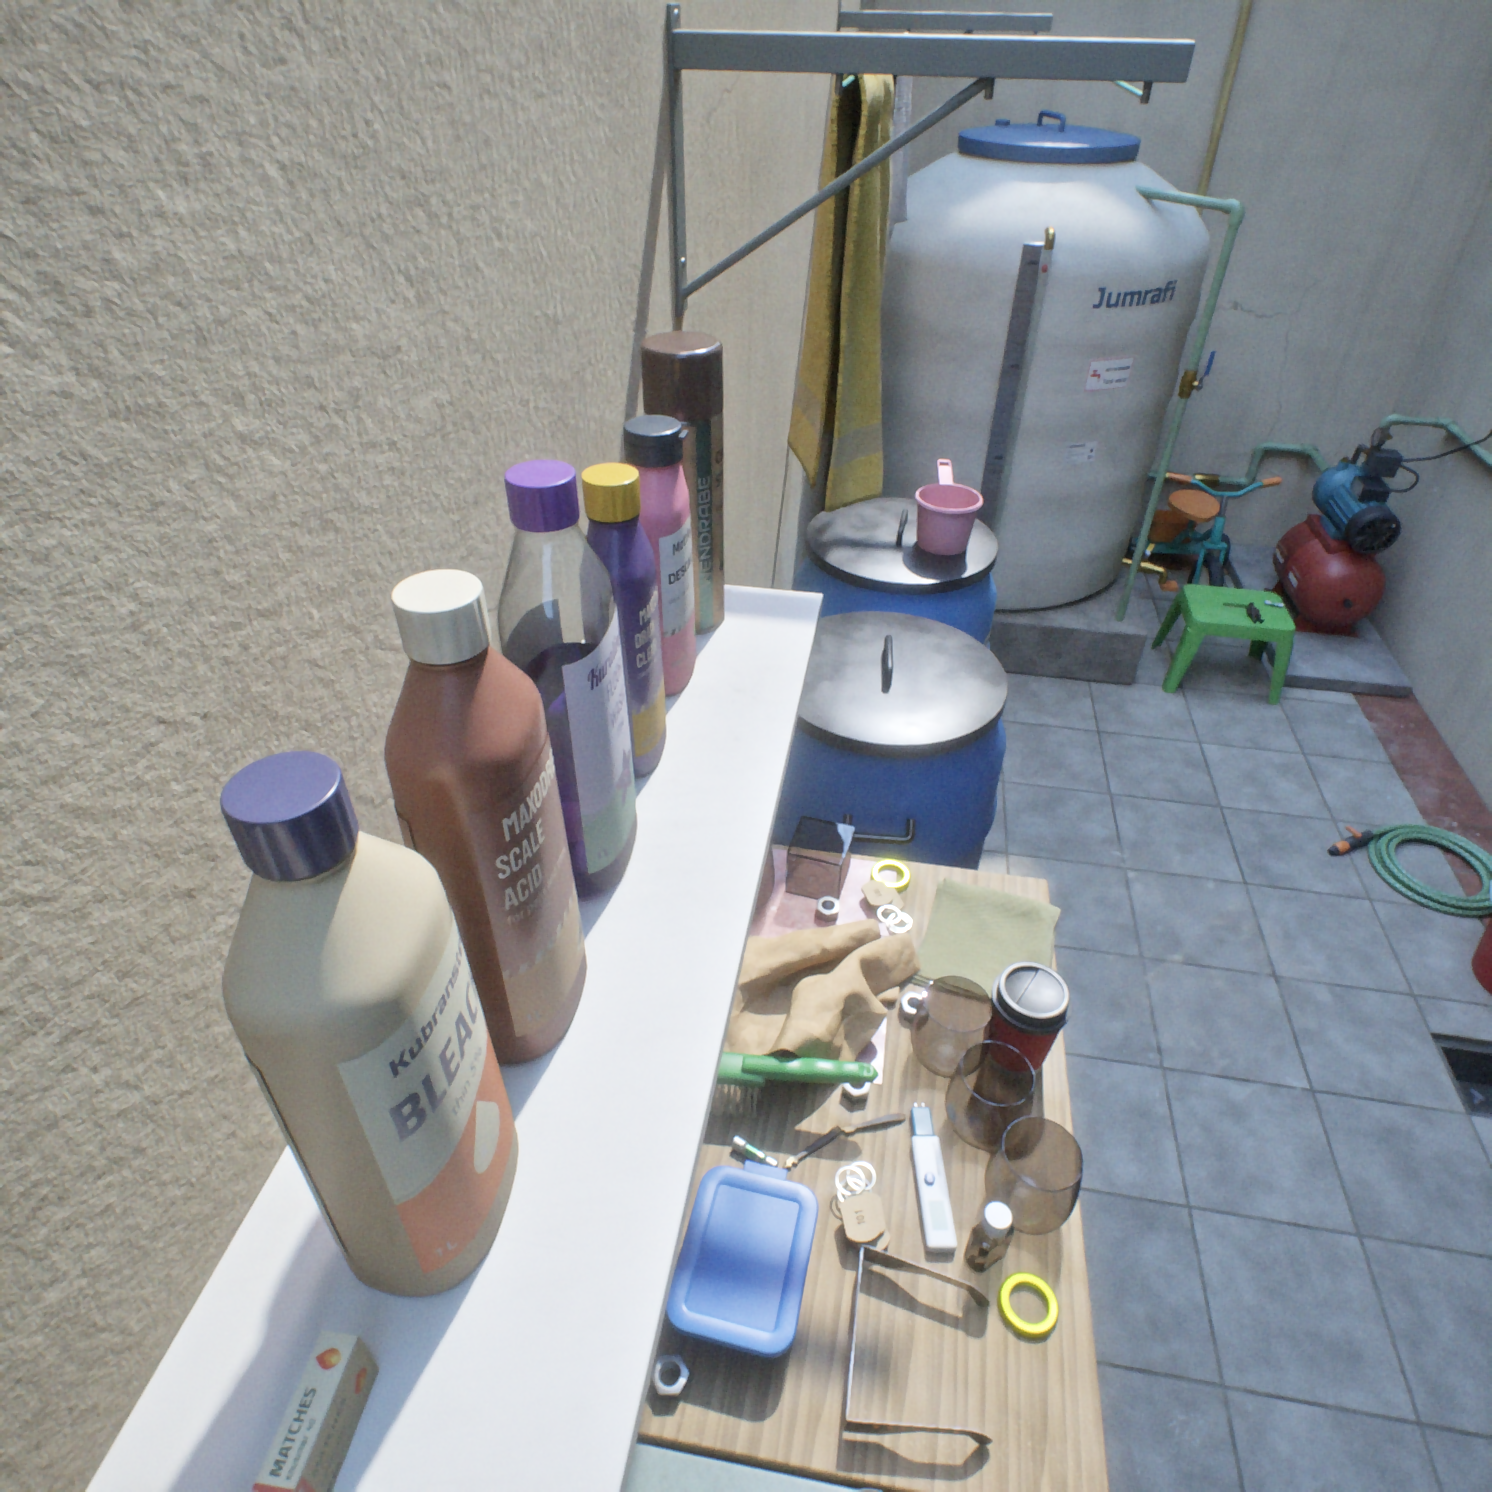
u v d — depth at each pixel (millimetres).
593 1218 444
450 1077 365
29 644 298
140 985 361
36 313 287
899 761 1626
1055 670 3165
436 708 386
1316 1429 1517
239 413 379
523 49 592
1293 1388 1562
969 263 2535
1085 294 2509
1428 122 2987
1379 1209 1796
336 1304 414
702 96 1039
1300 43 2925
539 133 630
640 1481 799
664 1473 804
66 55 287
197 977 393
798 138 1771
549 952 477
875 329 1235
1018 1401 848
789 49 882
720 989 547
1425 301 3277
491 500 622
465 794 393
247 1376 392
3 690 291
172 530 351
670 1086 498
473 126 540
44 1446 341
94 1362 360
